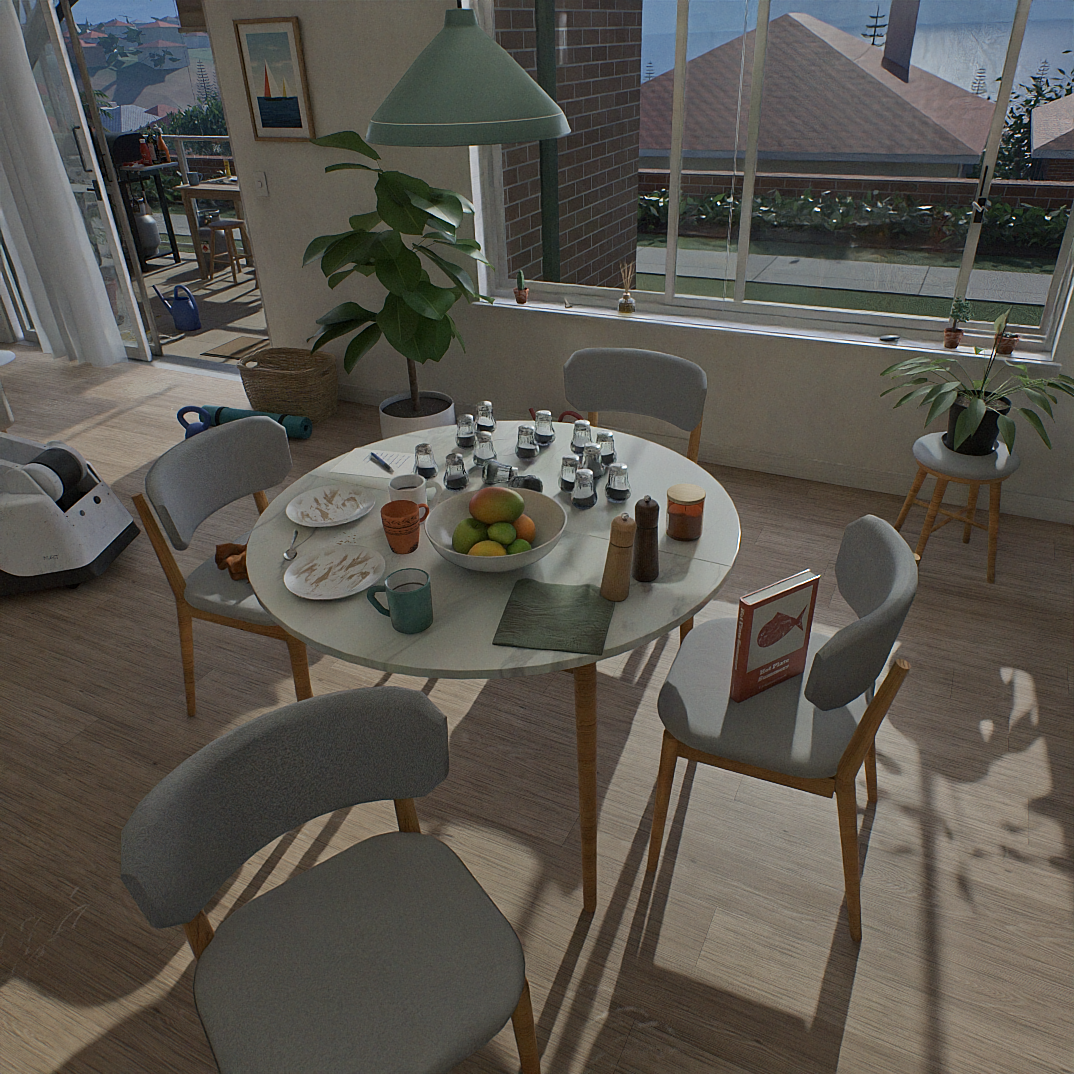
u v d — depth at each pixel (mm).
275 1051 1182
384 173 3250
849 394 3410
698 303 3633
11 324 5719
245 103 4033
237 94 4029
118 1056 1646
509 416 4193
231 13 3839
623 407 2816
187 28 6837
